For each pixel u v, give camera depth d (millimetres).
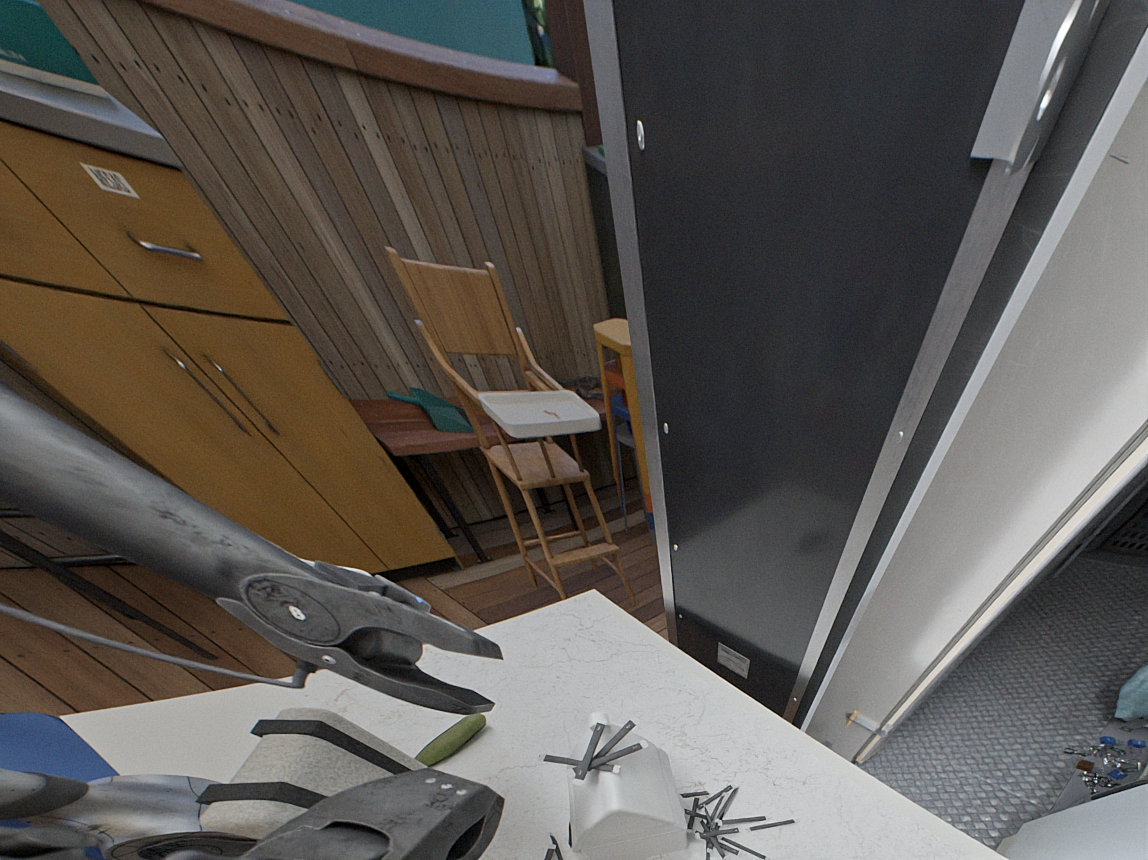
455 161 2023
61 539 1869
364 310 1982
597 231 2361
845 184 401
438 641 307
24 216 1413
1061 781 1687
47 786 399
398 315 2038
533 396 1524
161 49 1664
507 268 2203
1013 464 783
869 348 430
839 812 639
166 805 441
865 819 635
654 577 2425
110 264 1475
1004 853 1370
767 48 405
